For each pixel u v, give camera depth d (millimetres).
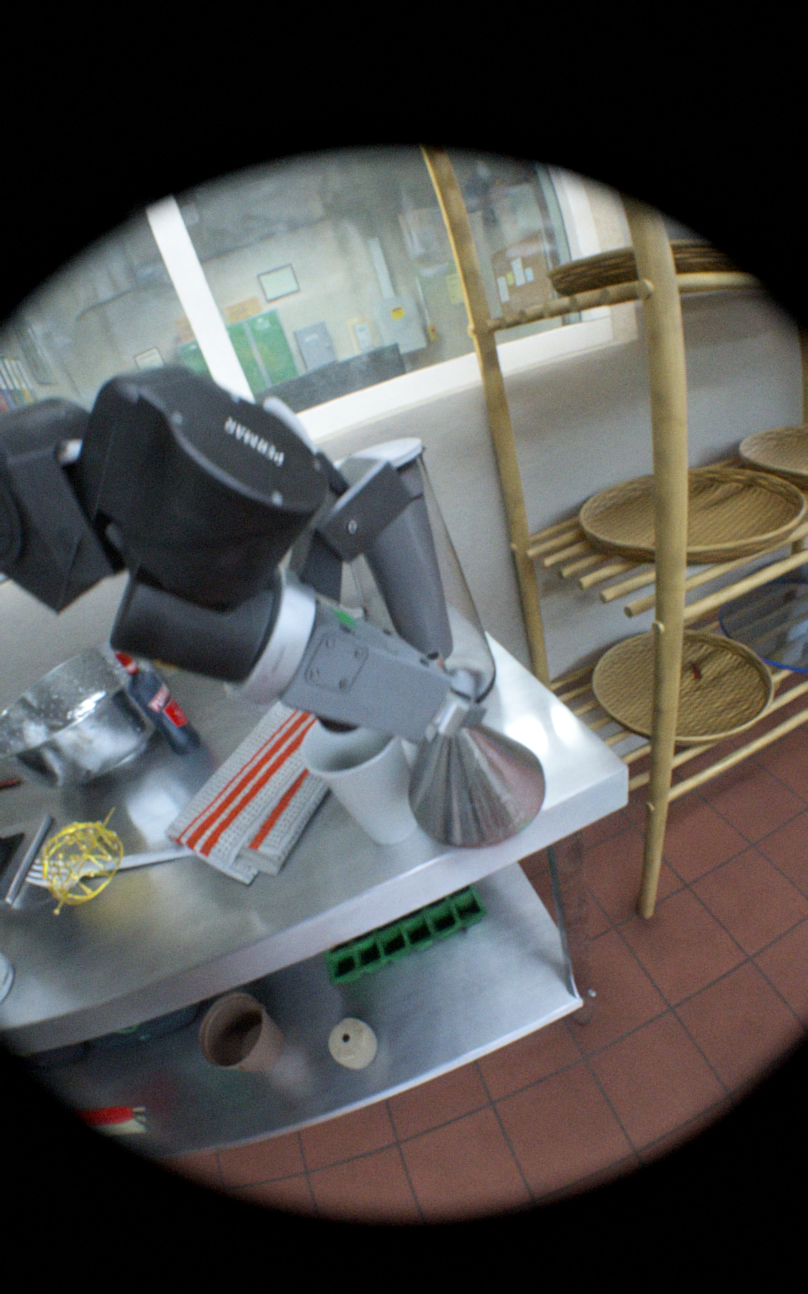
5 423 146
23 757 520
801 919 869
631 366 783
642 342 765
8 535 155
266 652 191
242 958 368
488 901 942
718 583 1118
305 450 166
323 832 432
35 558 162
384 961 857
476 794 294
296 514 145
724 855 1040
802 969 795
